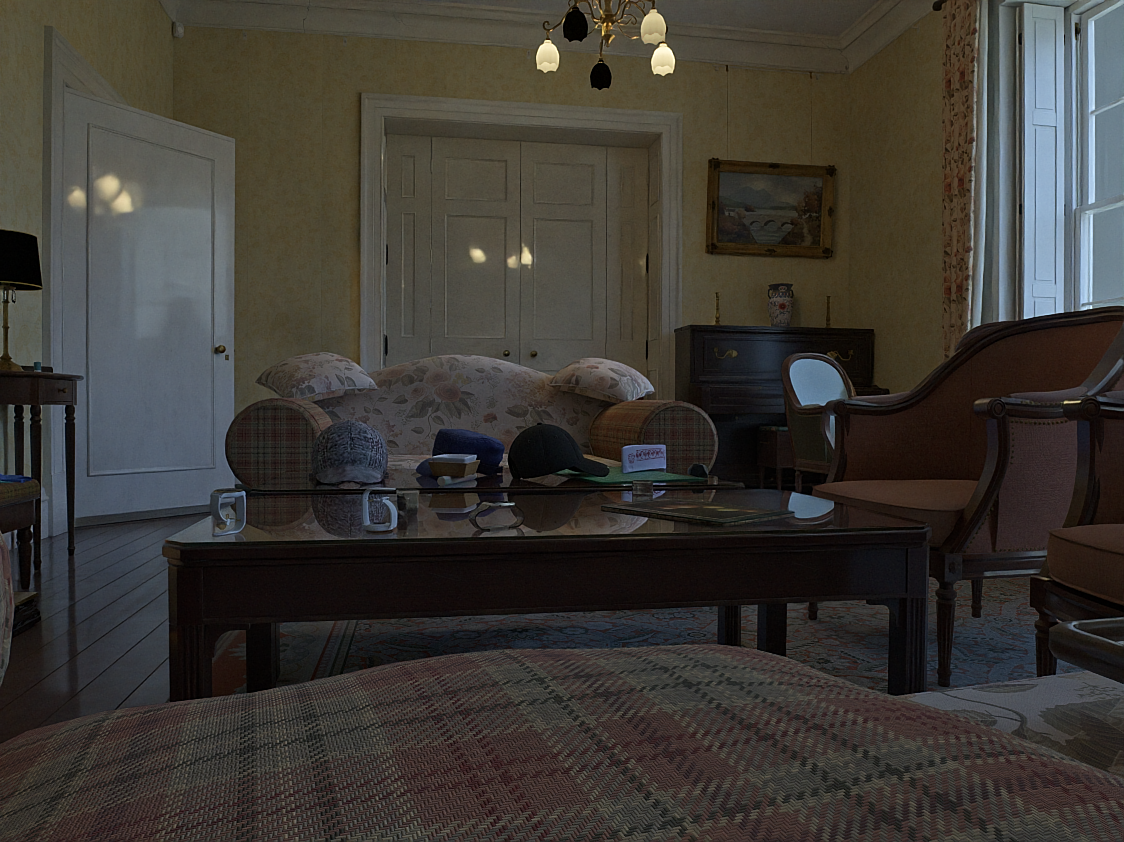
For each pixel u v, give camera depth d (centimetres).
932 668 192.3
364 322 594.5
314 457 202.2
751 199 638.2
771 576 125.3
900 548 129.0
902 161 583.6
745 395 572.4
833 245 656.5
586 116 619.7
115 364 422.1
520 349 652.4
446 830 17.6
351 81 593.5
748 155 643.5
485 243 647.4
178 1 563.0
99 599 258.4
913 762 21.2
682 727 23.5
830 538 125.5
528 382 347.2
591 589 120.5
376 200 596.7
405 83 599.8
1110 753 43.8
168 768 21.4
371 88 595.9
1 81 338.0
